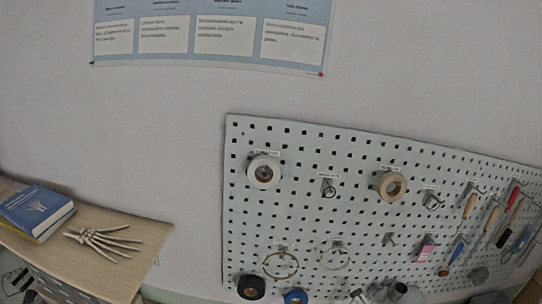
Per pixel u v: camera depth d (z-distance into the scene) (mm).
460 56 415
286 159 528
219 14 427
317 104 496
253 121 498
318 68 464
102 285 405
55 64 474
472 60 414
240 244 639
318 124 497
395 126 501
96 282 406
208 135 539
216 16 429
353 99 485
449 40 405
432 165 510
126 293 406
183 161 570
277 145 516
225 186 565
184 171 581
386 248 622
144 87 499
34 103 523
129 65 478
